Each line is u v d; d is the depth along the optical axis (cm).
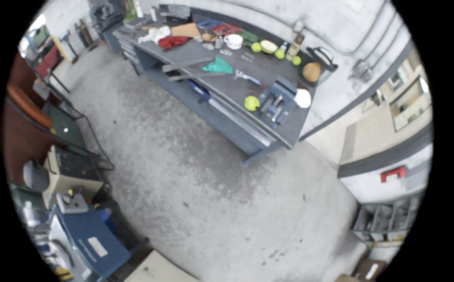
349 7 23.2
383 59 25.6
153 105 158.8
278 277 81.5
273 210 119.7
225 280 82.8
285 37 77.5
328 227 106.8
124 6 116.6
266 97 63.6
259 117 59.7
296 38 65.1
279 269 87.4
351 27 33.4
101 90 165.8
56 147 54.9
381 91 197.8
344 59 54.4
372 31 20.7
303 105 64.7
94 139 133.4
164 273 64.4
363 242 76.6
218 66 69.1
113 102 157.5
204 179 129.6
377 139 80.9
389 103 67.4
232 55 76.8
